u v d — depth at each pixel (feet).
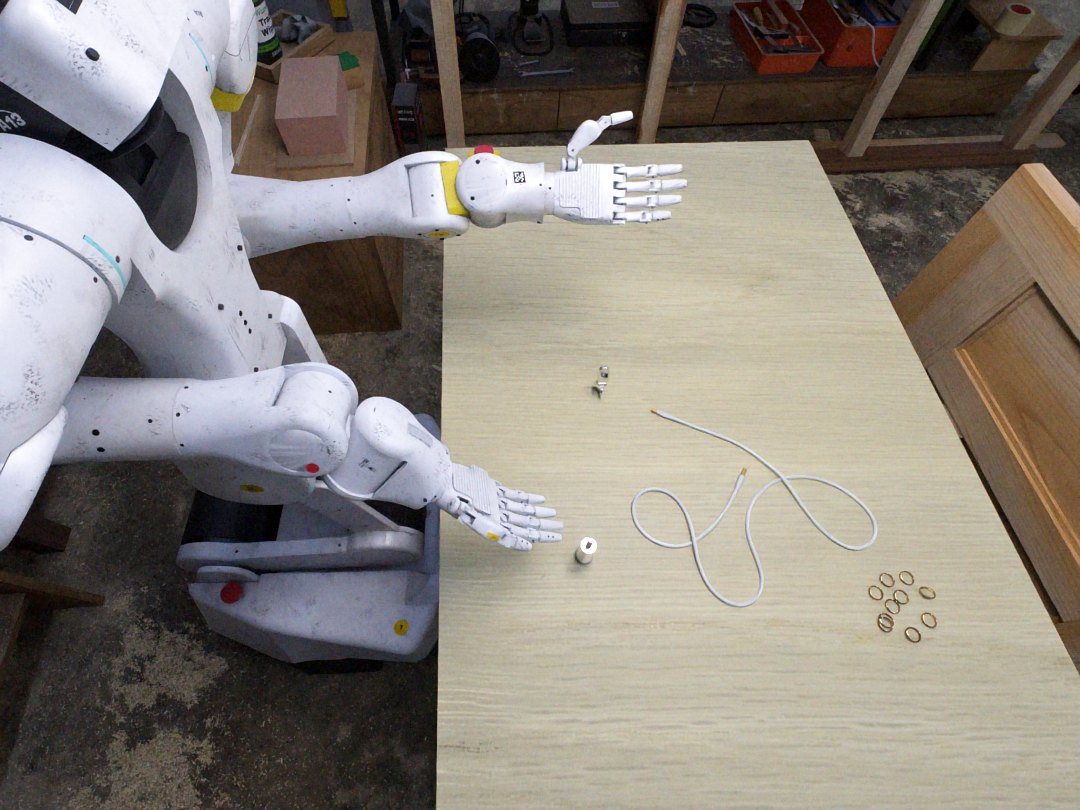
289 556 3.480
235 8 1.657
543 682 2.309
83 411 1.559
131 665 4.506
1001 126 8.496
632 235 3.635
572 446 2.857
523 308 3.305
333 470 1.817
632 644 2.391
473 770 2.150
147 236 1.231
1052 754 2.225
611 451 2.849
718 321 3.293
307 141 4.558
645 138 7.093
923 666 2.376
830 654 2.391
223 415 1.608
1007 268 3.634
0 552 4.934
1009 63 7.772
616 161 4.008
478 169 2.224
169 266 1.329
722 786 2.145
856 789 2.150
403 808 4.084
